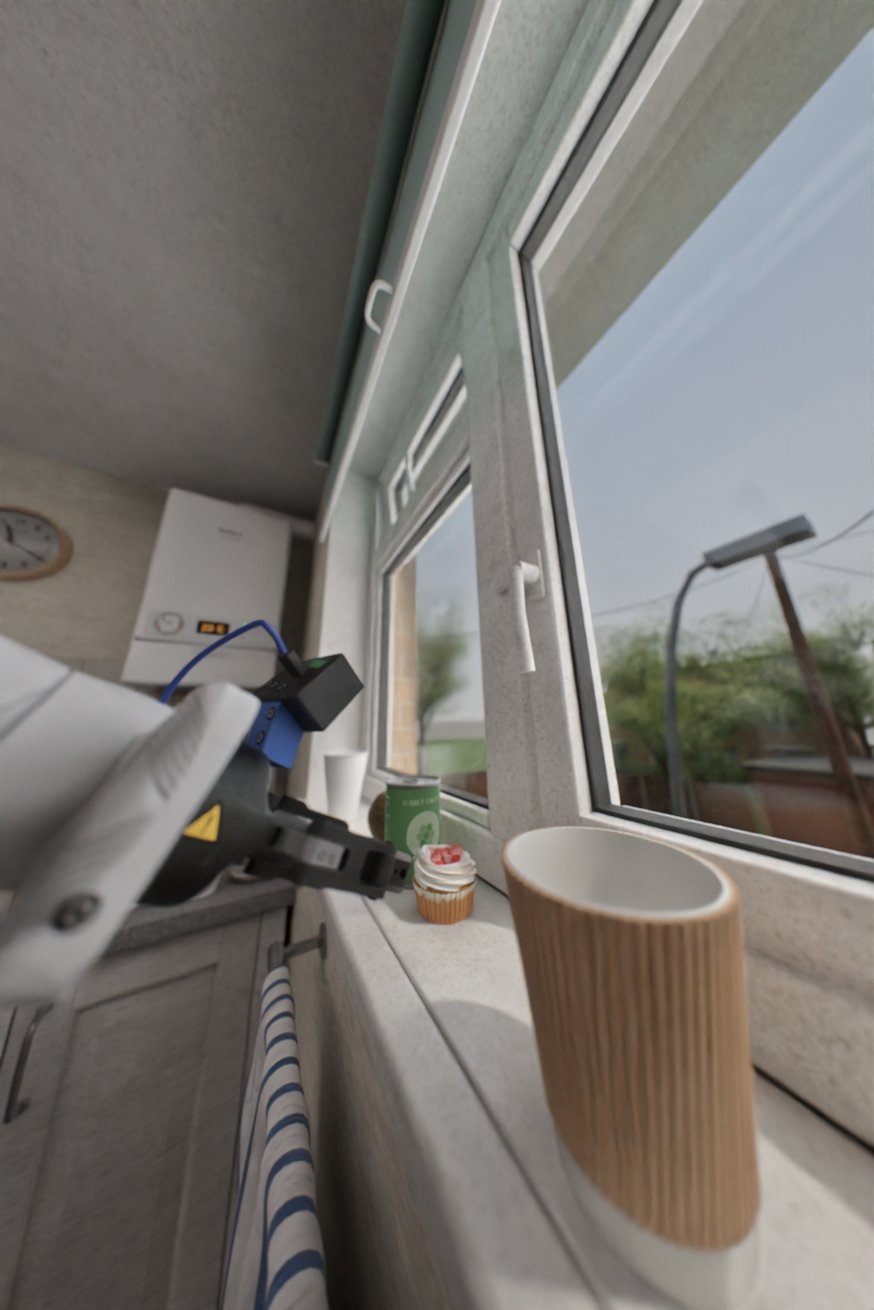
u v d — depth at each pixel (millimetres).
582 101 378
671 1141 101
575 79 386
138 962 601
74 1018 552
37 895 84
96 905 81
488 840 356
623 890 184
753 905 176
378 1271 219
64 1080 534
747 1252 99
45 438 1073
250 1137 258
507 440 434
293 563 1508
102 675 1077
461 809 429
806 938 159
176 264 677
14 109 505
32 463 1120
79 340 806
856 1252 105
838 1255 105
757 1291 98
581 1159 113
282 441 1103
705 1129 100
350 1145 288
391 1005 201
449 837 426
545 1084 132
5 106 502
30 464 1117
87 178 569
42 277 693
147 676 923
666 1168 100
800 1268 102
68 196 588
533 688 340
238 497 1367
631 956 108
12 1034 515
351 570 954
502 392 458
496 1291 99
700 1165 99
